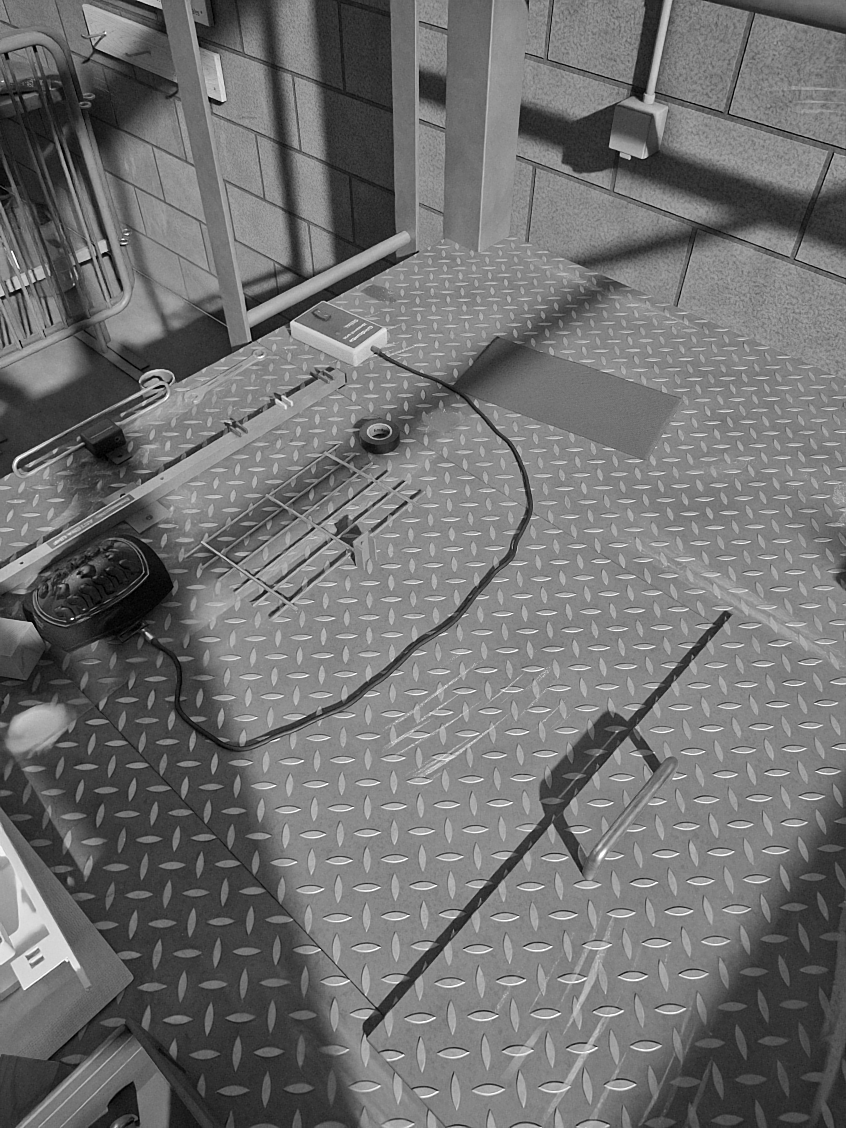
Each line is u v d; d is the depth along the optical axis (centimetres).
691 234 162.4
